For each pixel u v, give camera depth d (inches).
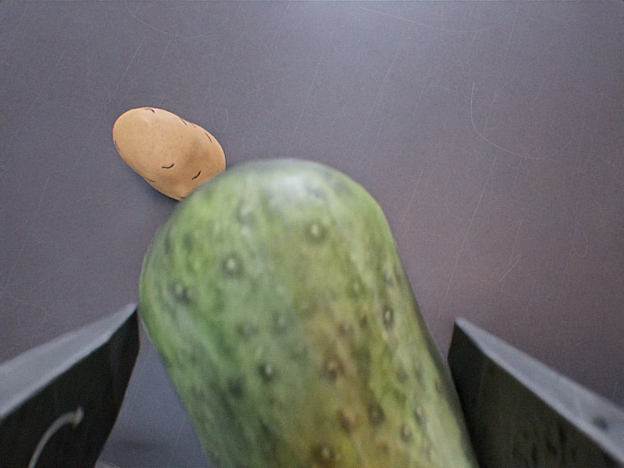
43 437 2.53
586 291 16.71
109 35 17.46
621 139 17.76
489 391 3.23
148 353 15.61
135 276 16.02
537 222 17.05
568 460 2.51
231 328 2.95
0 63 17.06
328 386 2.91
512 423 2.98
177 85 17.26
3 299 15.68
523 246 16.87
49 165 16.52
